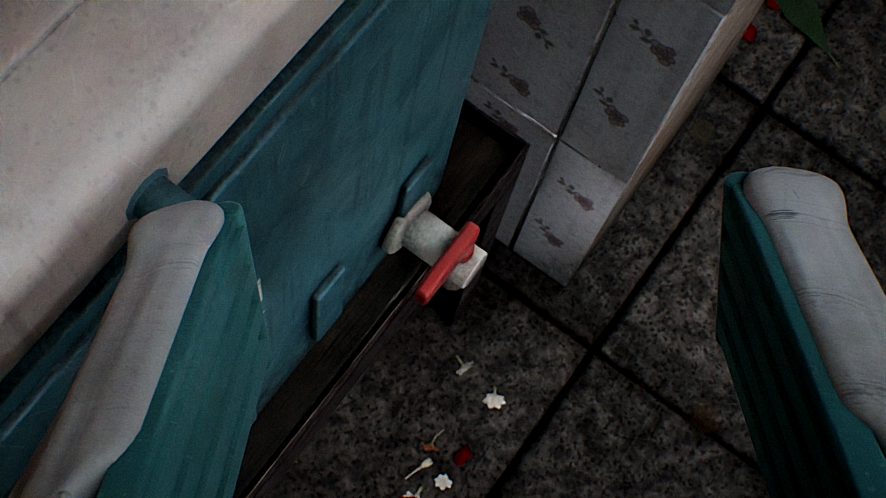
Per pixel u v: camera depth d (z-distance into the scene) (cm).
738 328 14.3
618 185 87.8
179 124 33.1
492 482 101.5
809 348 11.8
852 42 120.1
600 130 83.2
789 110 116.7
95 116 31.8
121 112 32.0
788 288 12.6
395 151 58.5
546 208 97.8
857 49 119.9
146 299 13.2
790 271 12.8
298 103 39.7
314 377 72.3
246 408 14.6
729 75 117.3
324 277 62.5
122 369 12.1
